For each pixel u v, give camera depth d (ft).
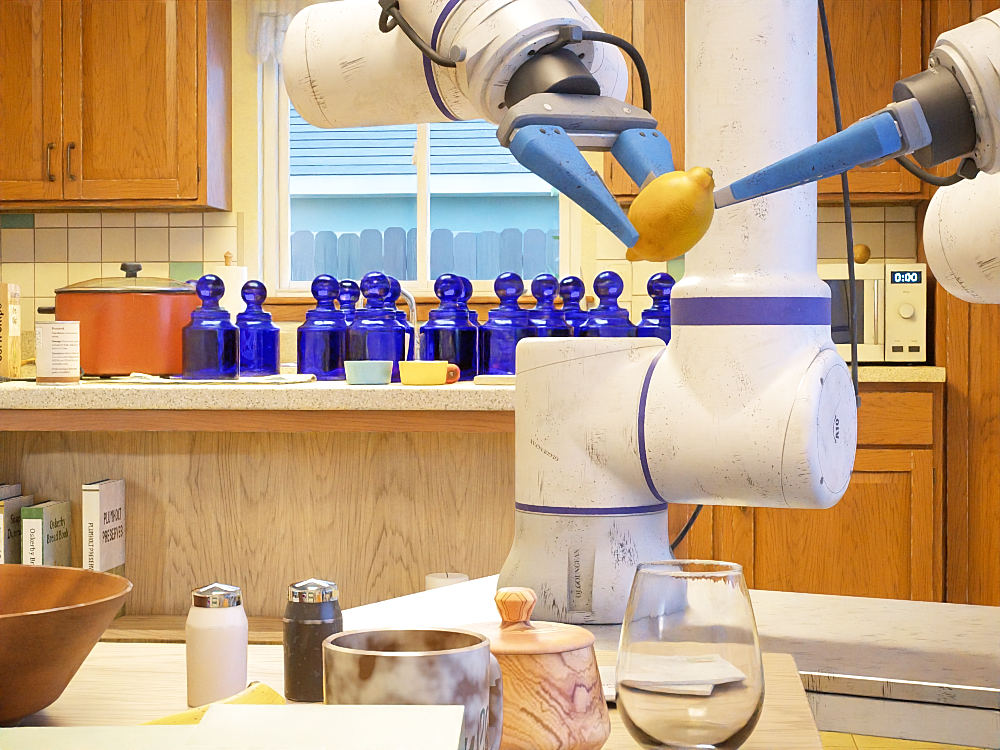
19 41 17.835
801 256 5.849
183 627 10.580
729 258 5.818
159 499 11.043
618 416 5.960
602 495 6.032
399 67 4.587
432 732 0.769
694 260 5.918
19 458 11.125
